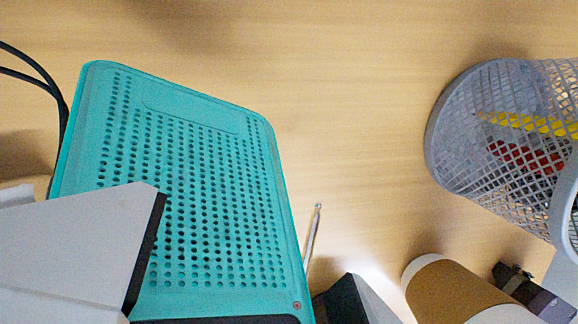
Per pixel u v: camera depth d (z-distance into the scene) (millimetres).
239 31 136
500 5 156
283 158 169
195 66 138
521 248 256
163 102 90
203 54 137
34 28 120
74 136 70
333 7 140
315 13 139
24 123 134
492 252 249
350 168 182
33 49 123
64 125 89
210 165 88
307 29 142
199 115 96
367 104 166
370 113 168
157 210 53
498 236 242
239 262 78
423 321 195
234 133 101
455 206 216
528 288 229
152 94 90
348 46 149
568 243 114
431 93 171
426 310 193
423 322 195
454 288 185
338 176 183
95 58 129
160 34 130
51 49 124
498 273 252
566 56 179
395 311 256
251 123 109
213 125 97
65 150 67
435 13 151
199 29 132
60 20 120
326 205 191
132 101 85
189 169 83
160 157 80
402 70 161
